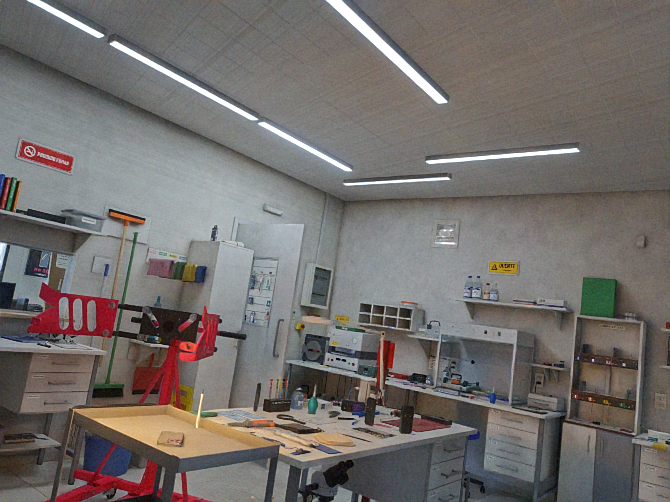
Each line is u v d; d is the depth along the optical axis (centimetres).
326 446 198.7
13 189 334.7
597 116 325.1
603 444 401.7
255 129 436.8
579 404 445.2
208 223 481.9
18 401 315.5
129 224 418.6
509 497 452.0
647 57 255.7
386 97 341.2
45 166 367.6
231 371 455.7
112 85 387.1
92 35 314.7
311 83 336.7
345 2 239.9
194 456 146.2
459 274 535.2
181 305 456.4
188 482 373.7
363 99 349.3
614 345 438.2
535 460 397.2
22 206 357.4
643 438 370.3
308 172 542.7
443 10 241.8
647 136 343.0
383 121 381.4
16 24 314.7
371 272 600.7
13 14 303.1
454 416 509.0
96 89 395.8
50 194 371.6
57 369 328.7
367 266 605.7
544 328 475.1
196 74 347.8
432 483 257.2
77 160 385.9
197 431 189.8
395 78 313.8
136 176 423.7
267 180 539.9
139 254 427.6
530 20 240.2
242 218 514.4
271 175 544.3
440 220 559.2
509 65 281.0
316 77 327.4
